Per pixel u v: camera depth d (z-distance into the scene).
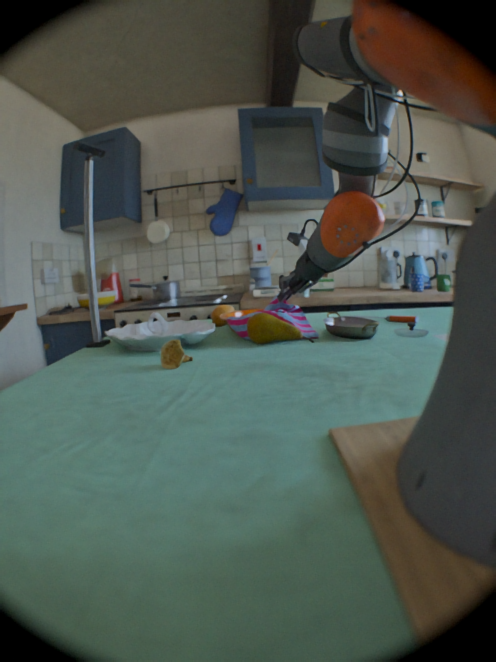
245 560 0.172
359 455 0.271
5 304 1.254
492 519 0.116
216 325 1.096
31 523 0.189
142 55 1.137
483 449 0.137
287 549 0.179
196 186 1.944
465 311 0.174
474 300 0.162
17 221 1.323
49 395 0.496
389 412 0.368
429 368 0.508
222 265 2.028
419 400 0.387
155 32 0.960
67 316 1.511
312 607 0.127
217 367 0.630
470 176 1.786
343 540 0.180
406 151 1.805
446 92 0.135
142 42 1.022
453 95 0.133
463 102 0.134
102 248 2.048
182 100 1.721
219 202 1.887
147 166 1.939
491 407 0.139
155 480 0.270
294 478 0.264
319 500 0.229
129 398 0.483
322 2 0.762
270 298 1.479
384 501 0.201
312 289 1.759
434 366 0.515
